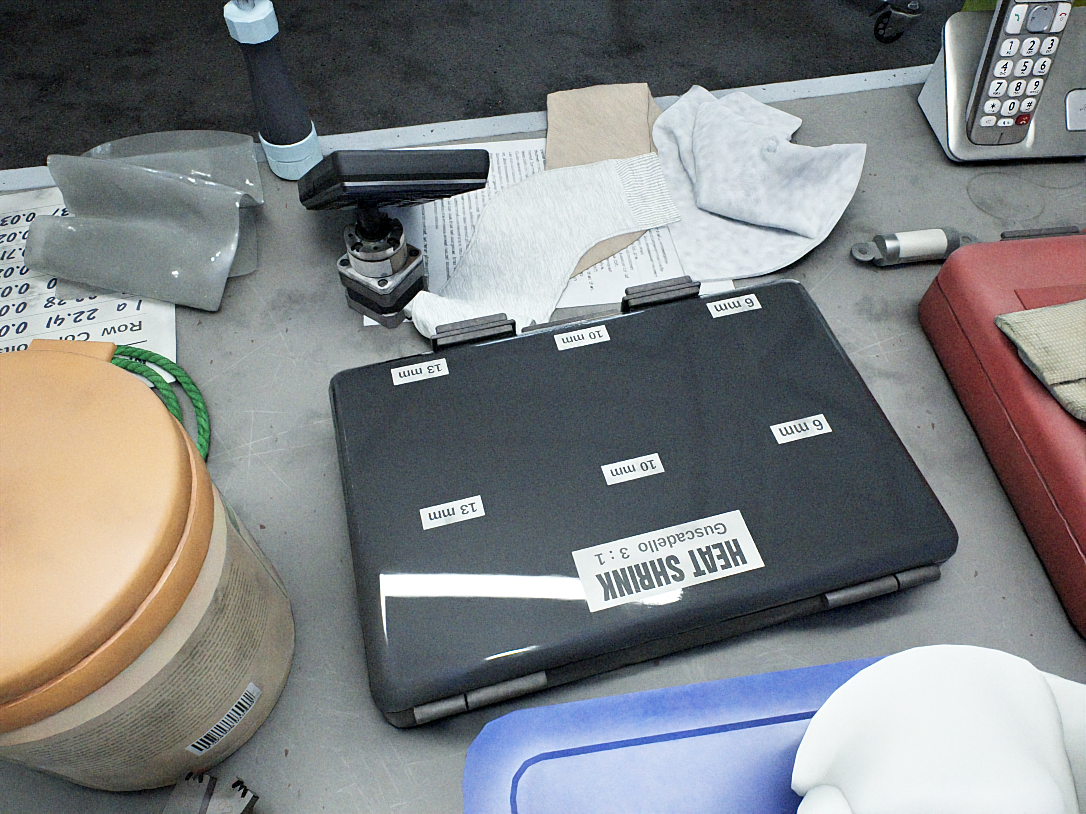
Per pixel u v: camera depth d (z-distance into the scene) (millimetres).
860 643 399
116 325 510
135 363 483
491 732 263
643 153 606
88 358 281
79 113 2056
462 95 2122
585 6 2377
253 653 332
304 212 573
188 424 469
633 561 364
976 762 180
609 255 548
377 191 443
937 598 412
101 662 241
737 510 380
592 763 260
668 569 362
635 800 254
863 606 409
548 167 600
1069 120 601
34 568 234
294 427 468
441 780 361
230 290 529
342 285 533
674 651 383
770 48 2260
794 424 408
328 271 540
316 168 446
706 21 2337
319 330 510
